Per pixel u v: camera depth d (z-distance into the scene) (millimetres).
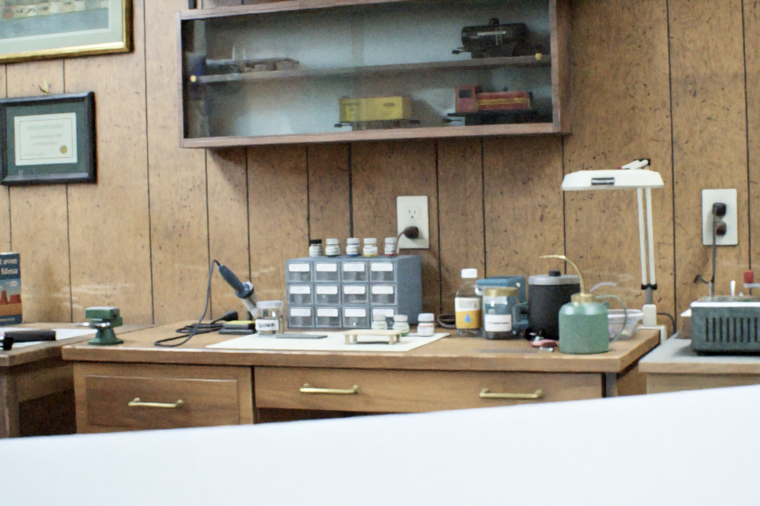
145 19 3166
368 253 2862
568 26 2793
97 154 3227
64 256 3274
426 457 1271
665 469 1263
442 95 2907
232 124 3084
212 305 3138
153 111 3167
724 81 2709
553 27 2694
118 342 2664
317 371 2475
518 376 2343
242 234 3102
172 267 3170
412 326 2868
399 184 2964
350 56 2975
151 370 2596
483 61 2752
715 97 2717
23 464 1210
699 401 1426
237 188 3101
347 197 3008
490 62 2747
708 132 2726
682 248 2757
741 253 2715
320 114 3007
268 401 2512
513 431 1336
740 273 2718
